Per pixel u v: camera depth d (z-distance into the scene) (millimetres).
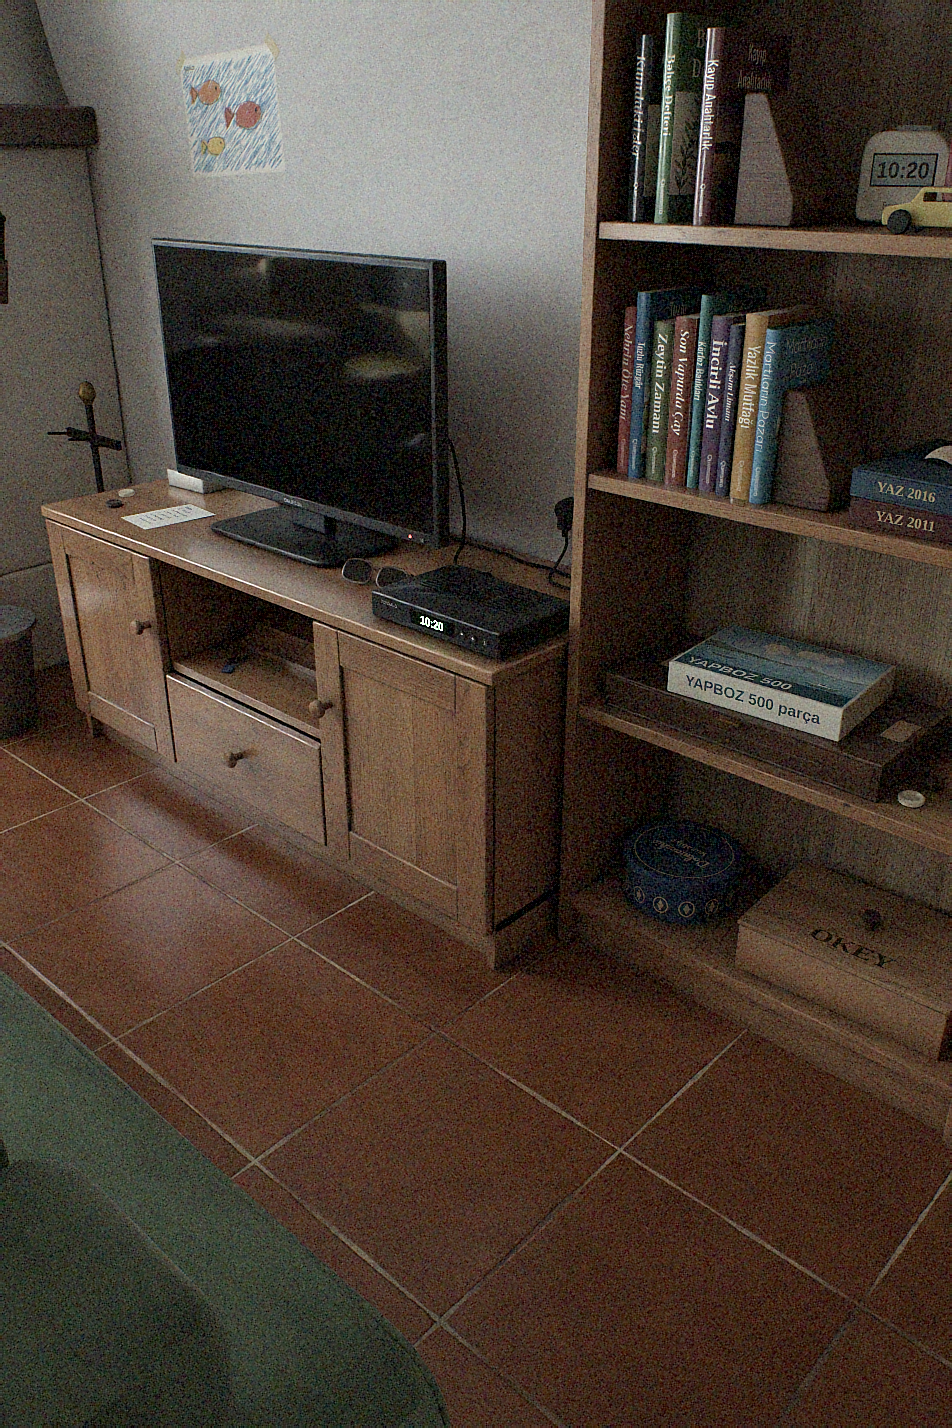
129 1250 468
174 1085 1590
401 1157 1476
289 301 1902
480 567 1968
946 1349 1240
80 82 2505
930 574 1542
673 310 1465
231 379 2076
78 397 2716
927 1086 1487
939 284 1417
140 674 2264
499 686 1604
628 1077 1605
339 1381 582
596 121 1362
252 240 2288
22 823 2211
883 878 1744
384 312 1762
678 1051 1651
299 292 1878
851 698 1477
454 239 1939
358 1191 1428
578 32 1662
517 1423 1167
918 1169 1460
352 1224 1384
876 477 1296
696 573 1797
